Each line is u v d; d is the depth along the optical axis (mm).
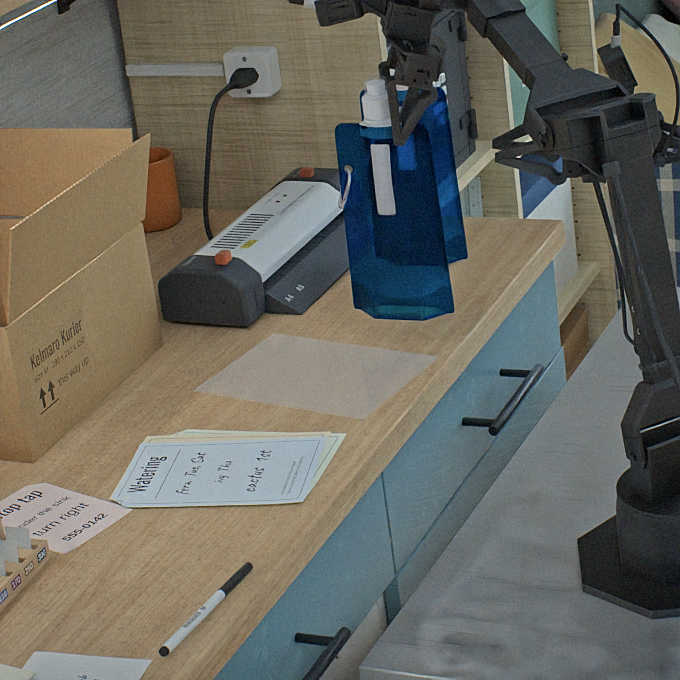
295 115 2533
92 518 1789
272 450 1884
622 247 1712
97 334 2031
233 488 1816
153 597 1641
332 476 1824
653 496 1753
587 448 2052
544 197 3224
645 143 1728
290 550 1699
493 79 2902
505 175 2951
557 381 2448
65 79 2489
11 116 2375
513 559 1849
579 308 3447
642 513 1747
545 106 1777
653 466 1744
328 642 1729
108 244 2041
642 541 1756
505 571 1829
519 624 1737
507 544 1878
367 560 1895
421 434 2021
